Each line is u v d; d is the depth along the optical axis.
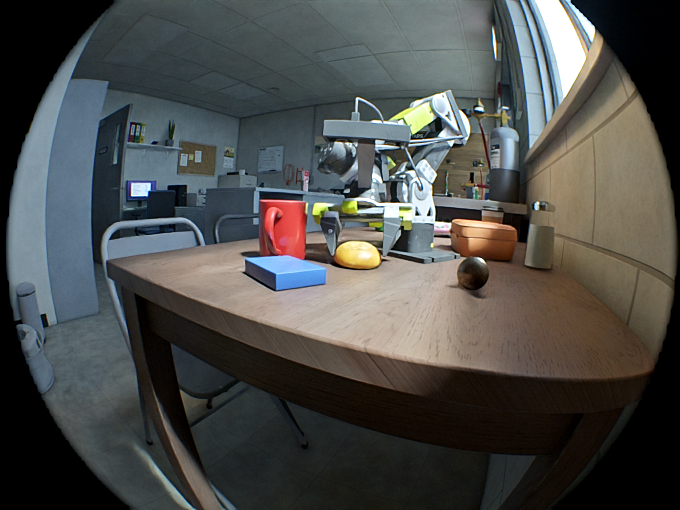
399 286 0.368
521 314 0.266
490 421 0.202
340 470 0.817
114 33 1.639
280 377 0.291
